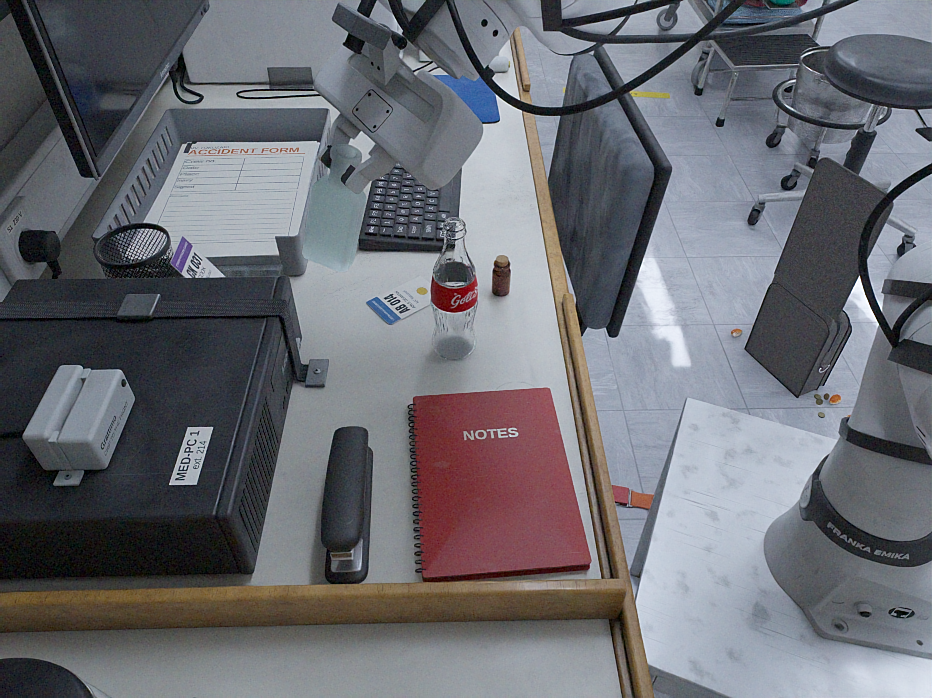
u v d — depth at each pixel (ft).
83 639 1.935
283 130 3.767
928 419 1.783
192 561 1.991
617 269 3.335
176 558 1.977
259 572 2.075
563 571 2.074
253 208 3.292
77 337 2.309
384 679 1.862
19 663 1.183
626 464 5.335
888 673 2.417
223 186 3.424
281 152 3.656
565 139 3.937
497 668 1.883
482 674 1.872
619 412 5.697
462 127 1.939
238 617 1.912
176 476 1.923
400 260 3.131
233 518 1.860
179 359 2.240
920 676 2.411
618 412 5.697
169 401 2.116
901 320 1.971
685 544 2.758
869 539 2.271
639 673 1.825
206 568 2.019
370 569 2.083
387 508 2.230
